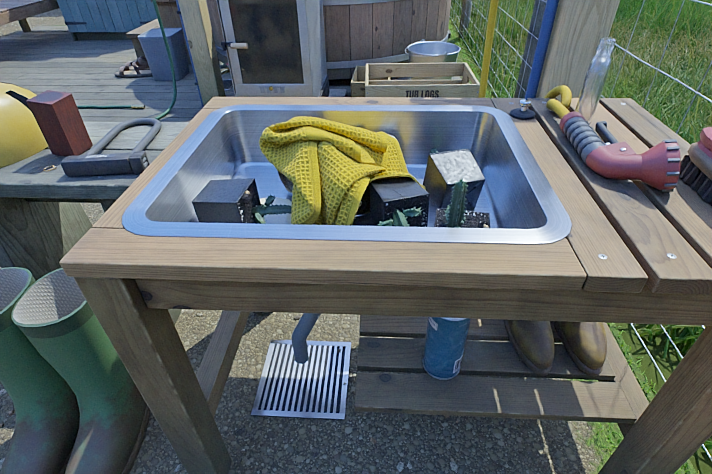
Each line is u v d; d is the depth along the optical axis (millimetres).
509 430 865
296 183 600
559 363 749
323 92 2162
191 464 725
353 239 462
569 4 853
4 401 936
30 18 4501
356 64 2491
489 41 940
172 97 2464
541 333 734
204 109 781
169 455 836
